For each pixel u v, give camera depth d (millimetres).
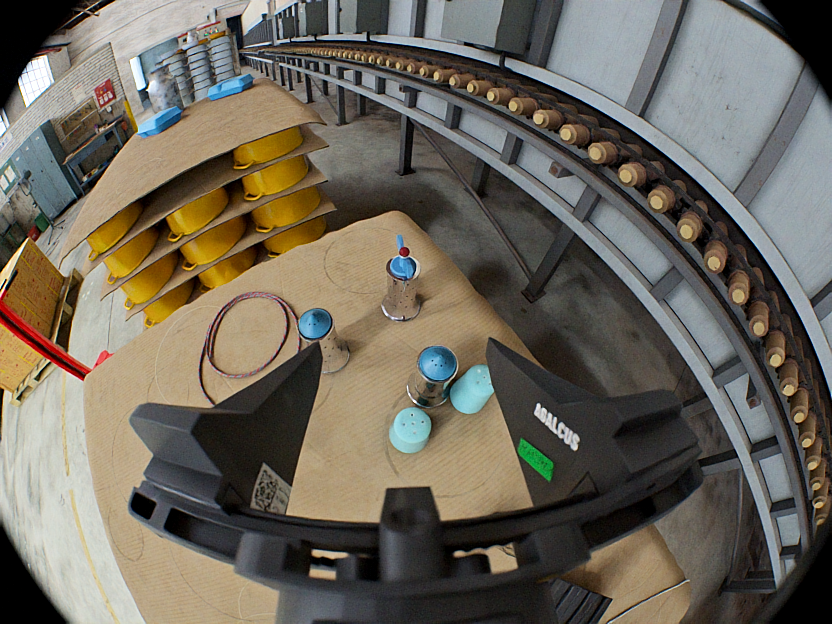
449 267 528
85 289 1221
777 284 364
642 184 528
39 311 721
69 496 467
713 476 909
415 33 1082
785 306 345
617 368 1292
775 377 385
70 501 454
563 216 1068
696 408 972
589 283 1597
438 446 354
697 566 597
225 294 448
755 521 608
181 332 397
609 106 625
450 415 378
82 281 1256
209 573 204
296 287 468
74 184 1856
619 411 50
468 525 54
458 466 341
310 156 2142
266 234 836
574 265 1666
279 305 442
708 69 265
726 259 389
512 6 529
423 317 457
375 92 1737
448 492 322
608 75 582
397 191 1887
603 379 1253
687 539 724
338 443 344
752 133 260
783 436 243
